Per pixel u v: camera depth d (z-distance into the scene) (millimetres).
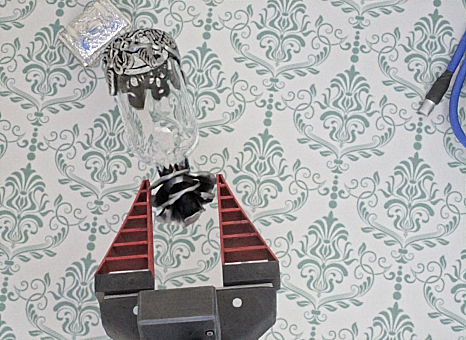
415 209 849
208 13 875
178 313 526
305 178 853
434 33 874
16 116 860
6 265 840
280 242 844
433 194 851
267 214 848
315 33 873
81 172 853
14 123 859
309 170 854
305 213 848
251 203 849
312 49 871
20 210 847
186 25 873
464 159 856
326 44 871
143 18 874
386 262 842
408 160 856
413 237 845
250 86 865
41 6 876
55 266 840
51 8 875
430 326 834
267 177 853
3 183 851
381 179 853
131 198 849
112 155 855
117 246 647
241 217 666
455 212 849
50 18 874
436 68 869
